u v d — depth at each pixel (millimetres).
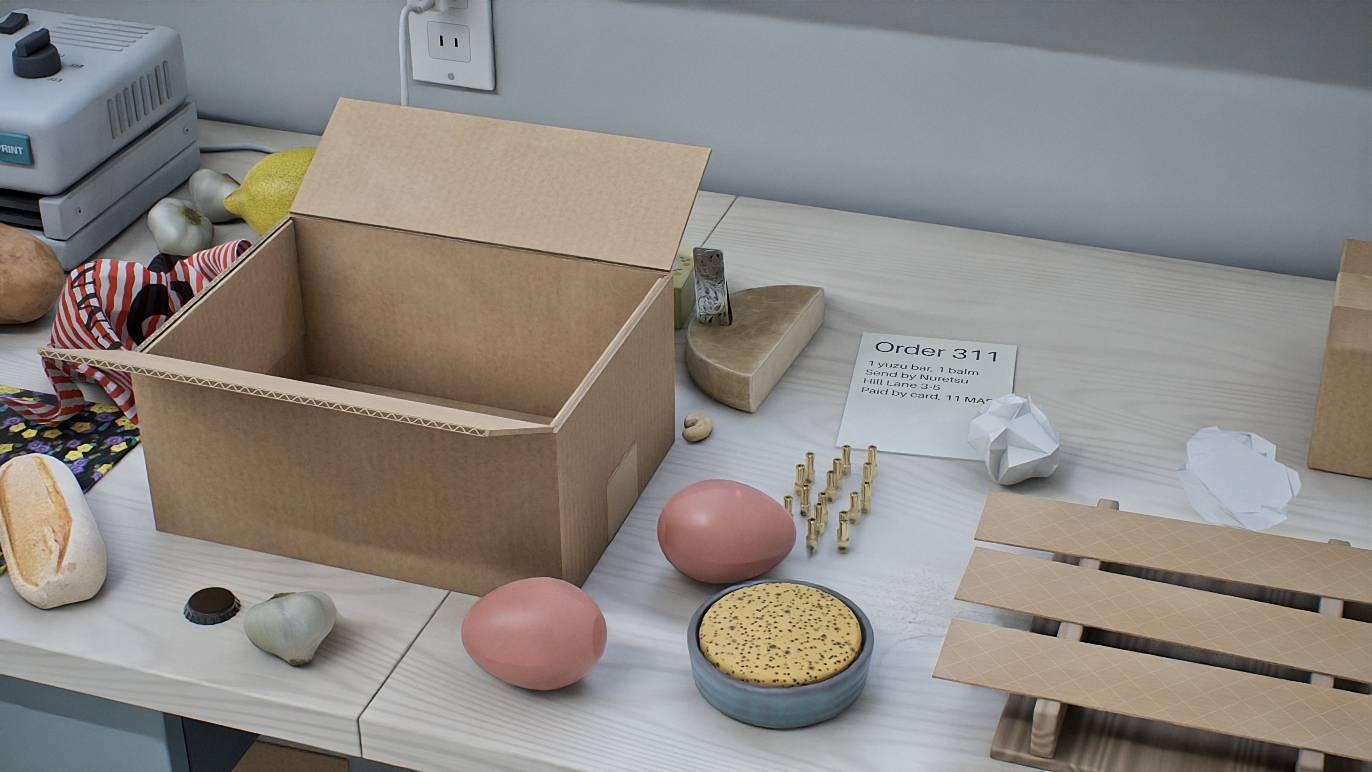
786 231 1591
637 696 1123
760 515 1181
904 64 1557
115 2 1759
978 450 1288
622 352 1208
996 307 1488
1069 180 1560
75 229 1524
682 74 1621
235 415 1191
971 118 1561
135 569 1223
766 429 1351
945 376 1404
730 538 1172
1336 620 1112
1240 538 1177
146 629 1174
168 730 1198
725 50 1599
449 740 1095
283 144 1730
